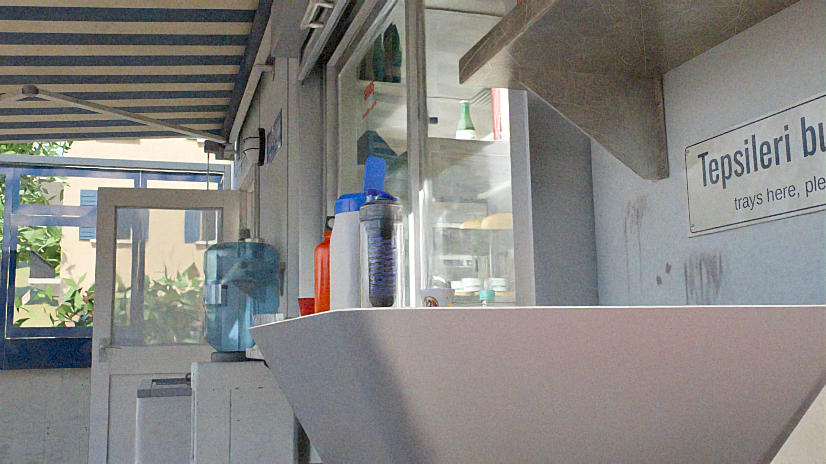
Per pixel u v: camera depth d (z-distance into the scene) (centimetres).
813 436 64.7
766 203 69.9
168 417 299.8
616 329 39.9
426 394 38.0
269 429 268.0
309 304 172.6
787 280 67.8
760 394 44.1
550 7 67.2
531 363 39.1
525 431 40.4
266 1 329.3
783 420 45.2
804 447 65.6
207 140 558.0
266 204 404.1
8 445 554.2
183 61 407.6
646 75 85.0
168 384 352.1
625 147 84.1
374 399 38.8
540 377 39.5
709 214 77.2
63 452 563.8
